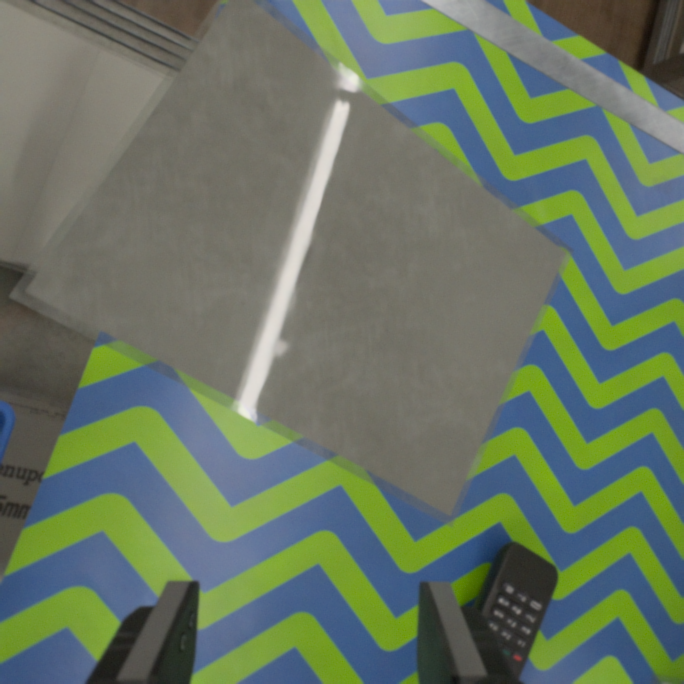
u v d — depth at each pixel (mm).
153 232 350
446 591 143
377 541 402
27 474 490
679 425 522
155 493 347
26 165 580
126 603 339
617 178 505
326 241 394
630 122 511
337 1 406
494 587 414
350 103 406
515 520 448
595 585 476
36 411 515
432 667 131
